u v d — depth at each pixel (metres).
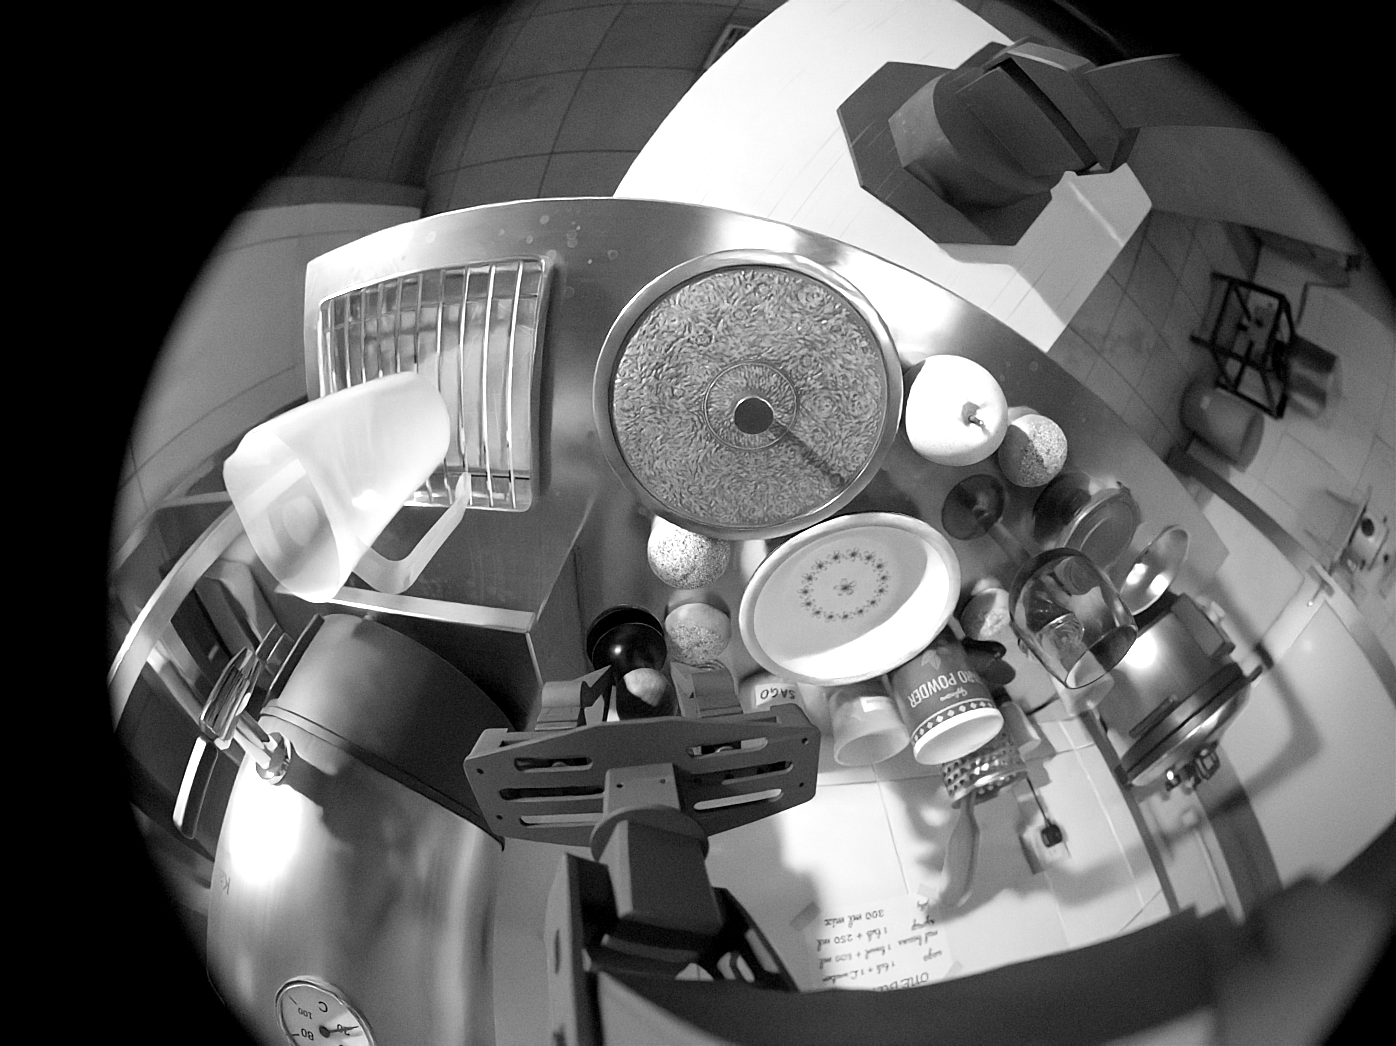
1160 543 0.393
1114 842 0.575
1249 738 0.756
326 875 0.064
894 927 0.406
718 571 0.327
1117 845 0.570
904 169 0.165
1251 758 0.724
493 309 0.161
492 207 0.106
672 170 0.157
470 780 0.110
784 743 0.154
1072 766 0.723
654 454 0.231
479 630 0.207
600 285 0.177
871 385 0.219
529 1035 0.183
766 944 0.081
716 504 0.265
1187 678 0.399
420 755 0.155
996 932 0.414
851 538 0.348
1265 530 0.733
